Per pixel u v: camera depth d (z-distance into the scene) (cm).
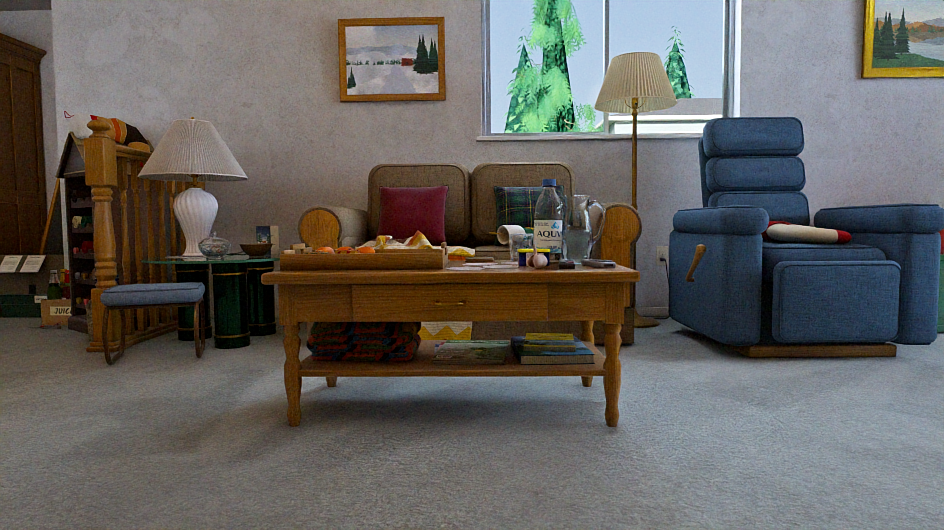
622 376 213.5
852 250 234.1
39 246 406.3
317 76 347.8
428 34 341.7
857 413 169.1
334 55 346.7
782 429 156.9
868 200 342.9
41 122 407.4
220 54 348.7
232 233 355.6
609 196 347.3
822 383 201.1
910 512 111.0
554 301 157.4
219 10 347.0
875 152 341.0
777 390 193.4
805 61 338.8
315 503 117.6
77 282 322.0
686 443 147.8
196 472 132.9
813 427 158.1
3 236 375.5
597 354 178.5
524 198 298.4
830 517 109.6
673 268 295.8
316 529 107.5
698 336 287.2
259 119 350.6
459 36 343.8
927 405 175.5
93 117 311.0
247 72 348.9
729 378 209.1
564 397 188.3
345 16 345.1
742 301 232.8
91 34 350.2
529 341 178.2
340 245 267.6
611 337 158.2
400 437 154.1
